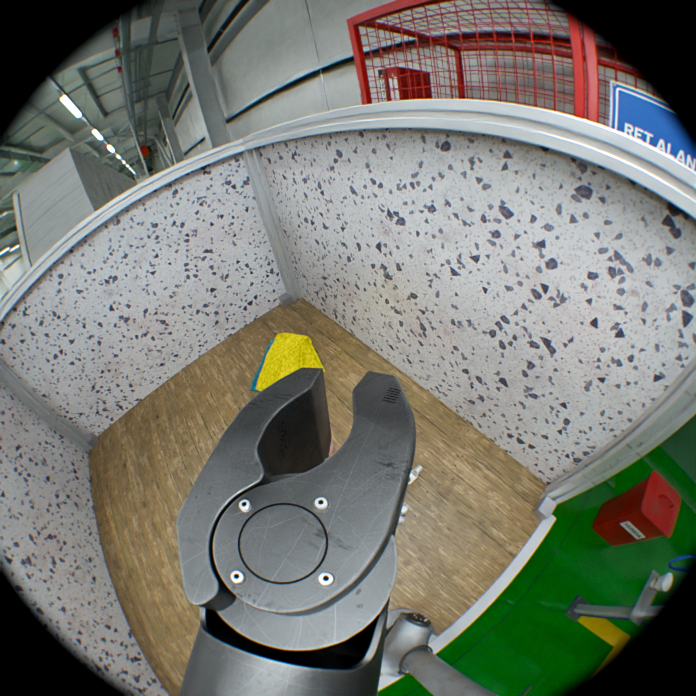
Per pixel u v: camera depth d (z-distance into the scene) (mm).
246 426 99
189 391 809
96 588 294
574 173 166
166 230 616
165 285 701
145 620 307
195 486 75
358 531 63
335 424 666
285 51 1537
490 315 391
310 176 533
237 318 947
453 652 614
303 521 66
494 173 246
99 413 702
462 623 307
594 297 225
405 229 430
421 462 566
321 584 50
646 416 194
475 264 360
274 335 922
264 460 96
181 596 378
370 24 461
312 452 143
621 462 230
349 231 558
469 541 425
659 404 171
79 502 475
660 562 410
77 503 462
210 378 834
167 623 317
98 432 721
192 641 294
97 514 511
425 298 498
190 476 606
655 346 168
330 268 728
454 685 113
